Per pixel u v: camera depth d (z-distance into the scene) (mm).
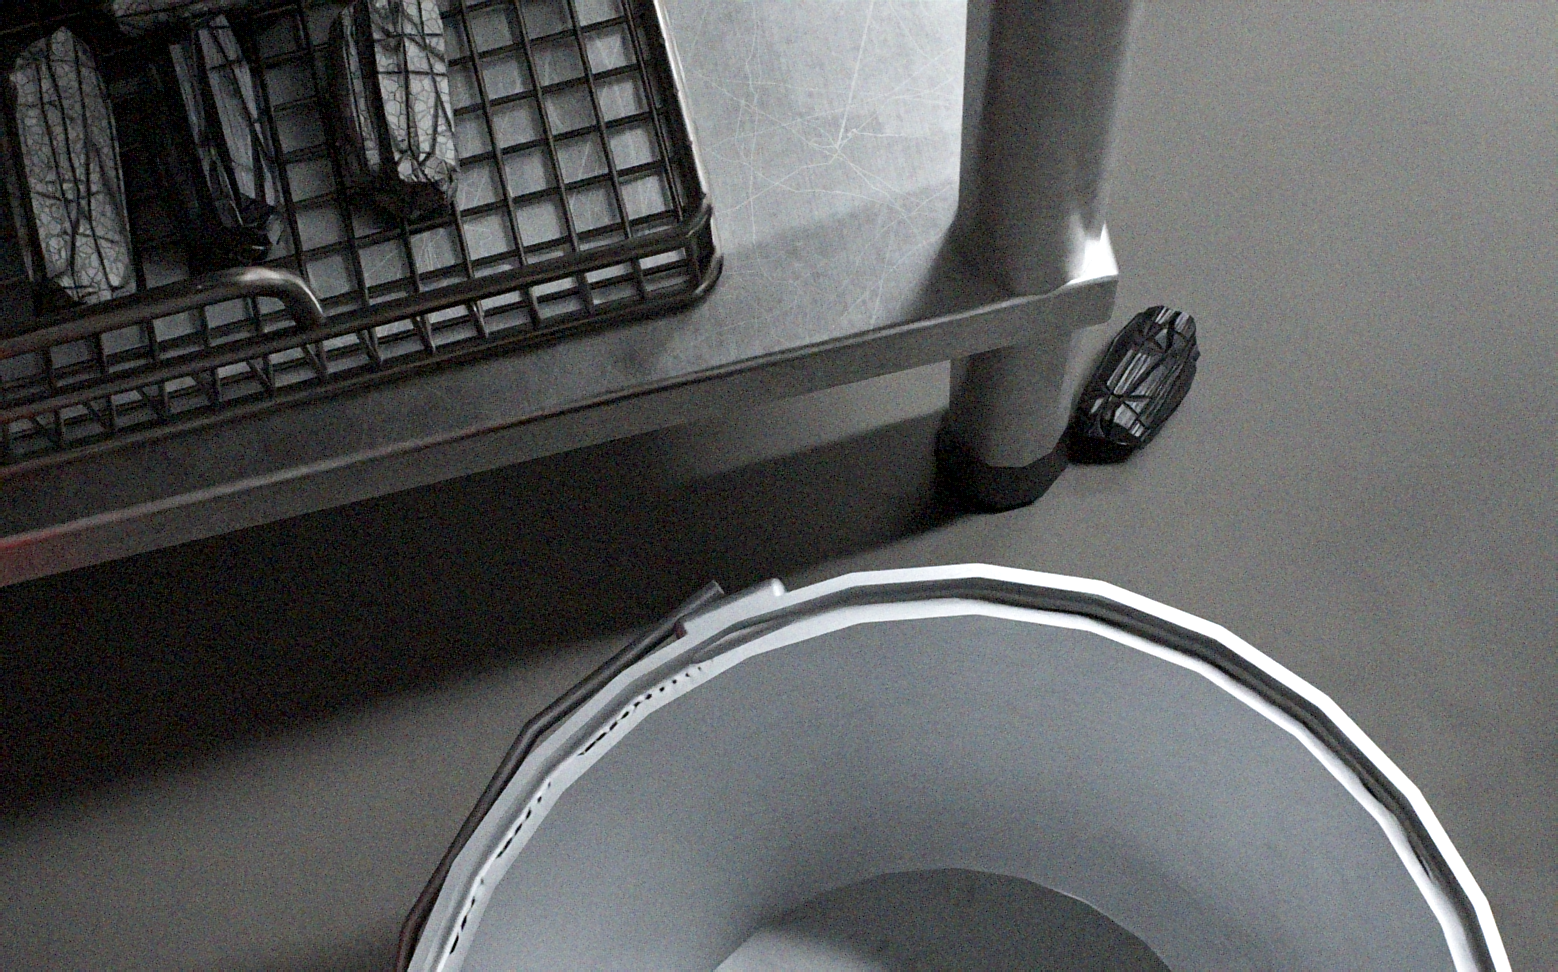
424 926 904
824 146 752
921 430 939
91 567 940
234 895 910
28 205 731
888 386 943
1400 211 951
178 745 923
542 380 739
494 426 737
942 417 931
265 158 729
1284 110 962
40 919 910
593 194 751
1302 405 935
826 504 934
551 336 738
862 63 758
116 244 736
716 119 755
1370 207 952
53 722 927
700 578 930
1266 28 970
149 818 917
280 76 765
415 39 729
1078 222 698
